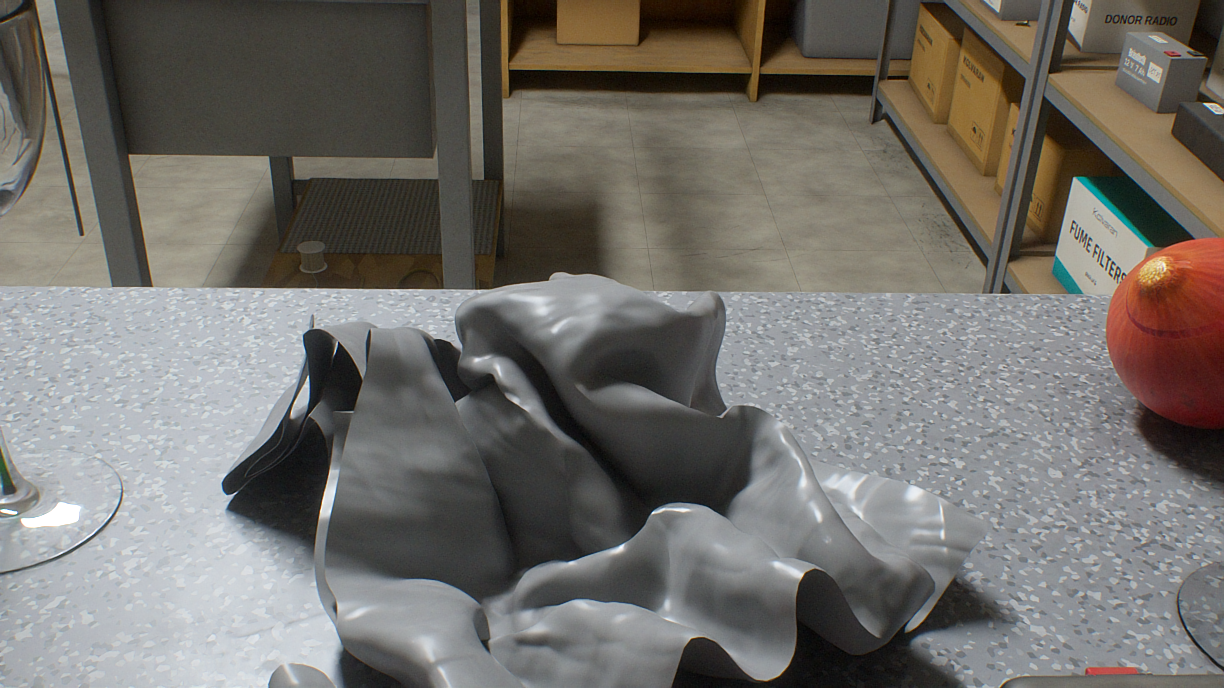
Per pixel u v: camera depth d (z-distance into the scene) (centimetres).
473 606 32.5
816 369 49.0
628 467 37.0
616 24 358.7
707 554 32.8
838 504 38.5
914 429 45.4
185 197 281.3
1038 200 246.8
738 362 49.3
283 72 150.3
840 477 41.7
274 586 36.9
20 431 43.6
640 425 35.8
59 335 49.5
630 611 31.4
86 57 143.9
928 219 283.0
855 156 316.7
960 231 277.7
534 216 277.9
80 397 45.6
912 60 329.3
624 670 30.3
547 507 37.0
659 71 347.2
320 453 43.0
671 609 33.9
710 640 29.5
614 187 294.0
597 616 31.6
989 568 38.6
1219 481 43.1
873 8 348.9
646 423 35.8
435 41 144.6
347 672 34.0
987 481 42.7
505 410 36.7
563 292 37.2
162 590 36.6
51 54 371.2
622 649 30.5
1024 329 52.4
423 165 302.6
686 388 38.9
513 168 302.6
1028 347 51.0
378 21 147.6
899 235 274.8
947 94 300.9
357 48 149.1
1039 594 37.6
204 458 42.5
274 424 39.7
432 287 207.8
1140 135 191.0
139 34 147.2
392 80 151.3
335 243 221.6
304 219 230.2
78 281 243.9
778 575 30.3
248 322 50.9
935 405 46.9
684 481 37.2
